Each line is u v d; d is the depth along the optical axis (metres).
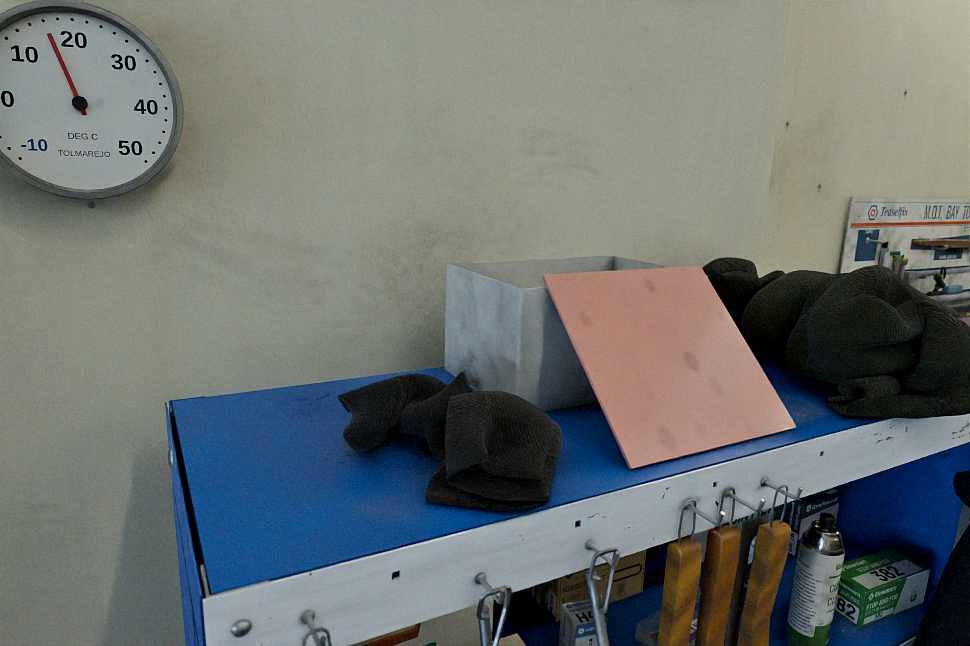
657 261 1.129
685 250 1.155
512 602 0.898
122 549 0.806
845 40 1.438
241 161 0.776
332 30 0.794
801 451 0.639
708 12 1.066
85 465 0.766
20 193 0.680
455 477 0.507
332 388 0.741
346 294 0.874
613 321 0.659
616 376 0.618
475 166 0.925
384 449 0.590
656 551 0.999
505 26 0.901
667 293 0.715
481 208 0.944
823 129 1.466
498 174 0.945
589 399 0.718
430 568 0.454
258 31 0.755
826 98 1.449
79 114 0.653
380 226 0.877
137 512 0.805
